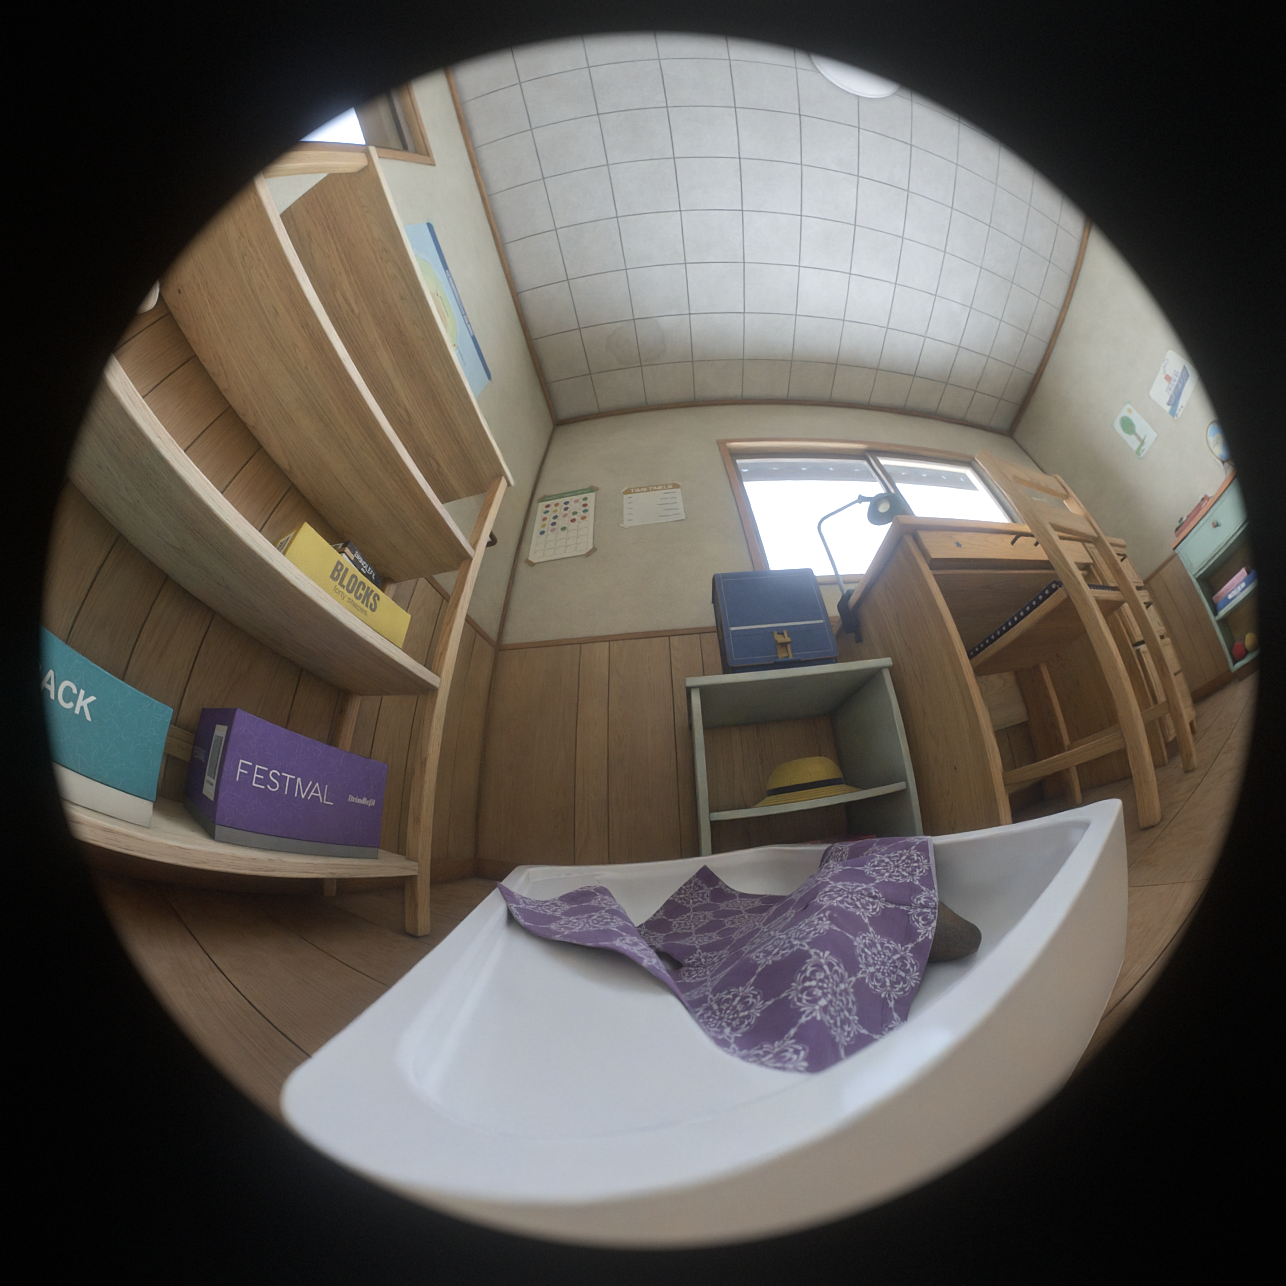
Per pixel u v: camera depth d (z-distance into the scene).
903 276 1.038
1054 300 0.655
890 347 1.475
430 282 0.675
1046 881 0.115
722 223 0.987
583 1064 0.057
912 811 0.552
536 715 1.147
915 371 1.578
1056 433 1.269
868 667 0.697
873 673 0.727
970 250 0.709
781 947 0.160
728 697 0.806
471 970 0.103
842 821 0.865
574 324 1.505
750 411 1.916
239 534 0.197
